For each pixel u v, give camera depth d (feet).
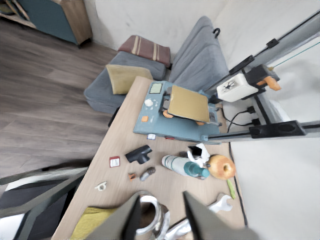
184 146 1.056
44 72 3.285
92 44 4.684
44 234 1.341
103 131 3.115
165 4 3.344
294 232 0.731
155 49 3.866
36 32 3.874
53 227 1.392
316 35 0.550
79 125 2.950
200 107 0.966
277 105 1.018
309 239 0.672
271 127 0.506
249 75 0.576
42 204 0.779
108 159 0.755
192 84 1.806
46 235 1.343
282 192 0.845
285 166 0.880
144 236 0.636
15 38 3.457
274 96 1.137
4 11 3.243
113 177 0.716
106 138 0.817
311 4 1.124
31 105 2.748
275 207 0.851
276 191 0.877
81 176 1.481
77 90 3.412
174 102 0.864
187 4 3.287
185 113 0.851
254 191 1.008
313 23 0.530
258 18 1.758
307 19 0.541
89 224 0.551
